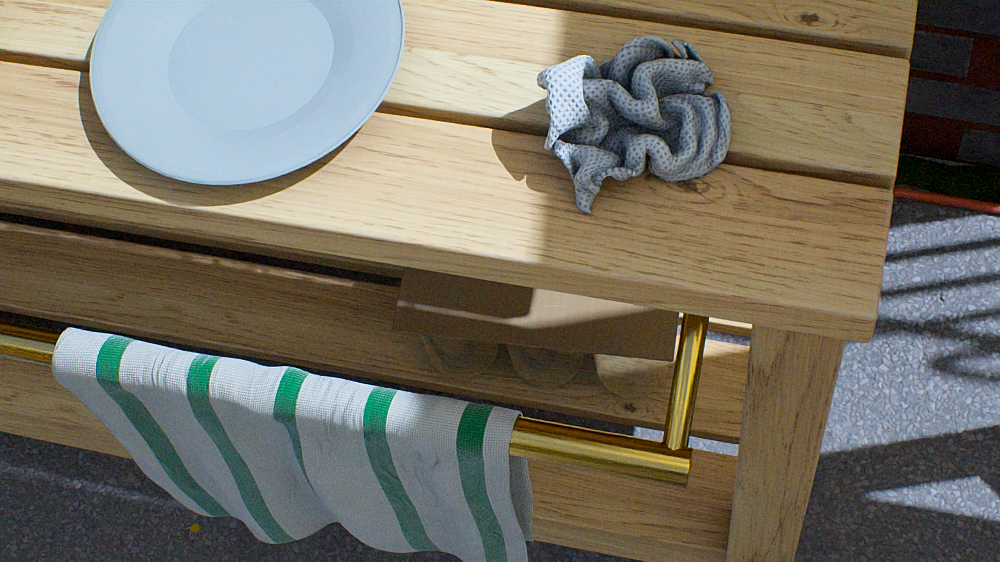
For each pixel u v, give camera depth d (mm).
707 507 1227
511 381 1290
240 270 1362
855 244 755
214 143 805
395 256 799
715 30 830
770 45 810
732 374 1273
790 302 746
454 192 790
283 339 1329
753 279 753
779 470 998
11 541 1573
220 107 821
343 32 830
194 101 825
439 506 962
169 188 809
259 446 949
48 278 1379
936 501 1493
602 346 1183
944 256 1604
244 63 832
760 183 775
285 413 875
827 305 743
